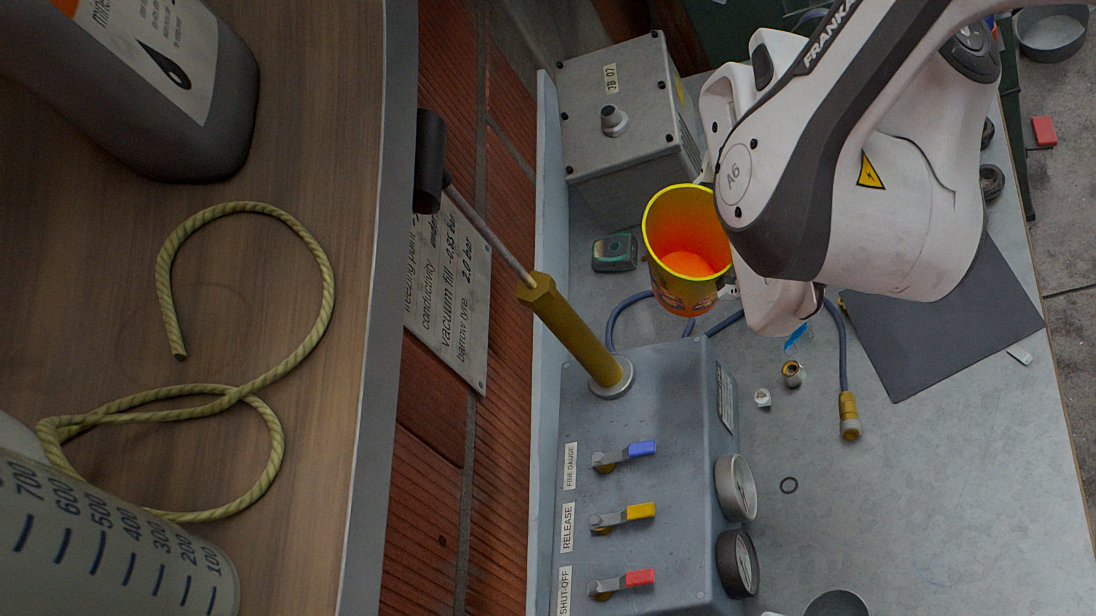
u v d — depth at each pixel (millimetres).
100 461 550
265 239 593
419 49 1096
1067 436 1031
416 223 1003
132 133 588
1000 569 991
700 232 894
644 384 1035
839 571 1027
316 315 564
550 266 1208
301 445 530
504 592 1031
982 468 1037
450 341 1018
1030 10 2433
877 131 636
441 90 1120
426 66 1101
